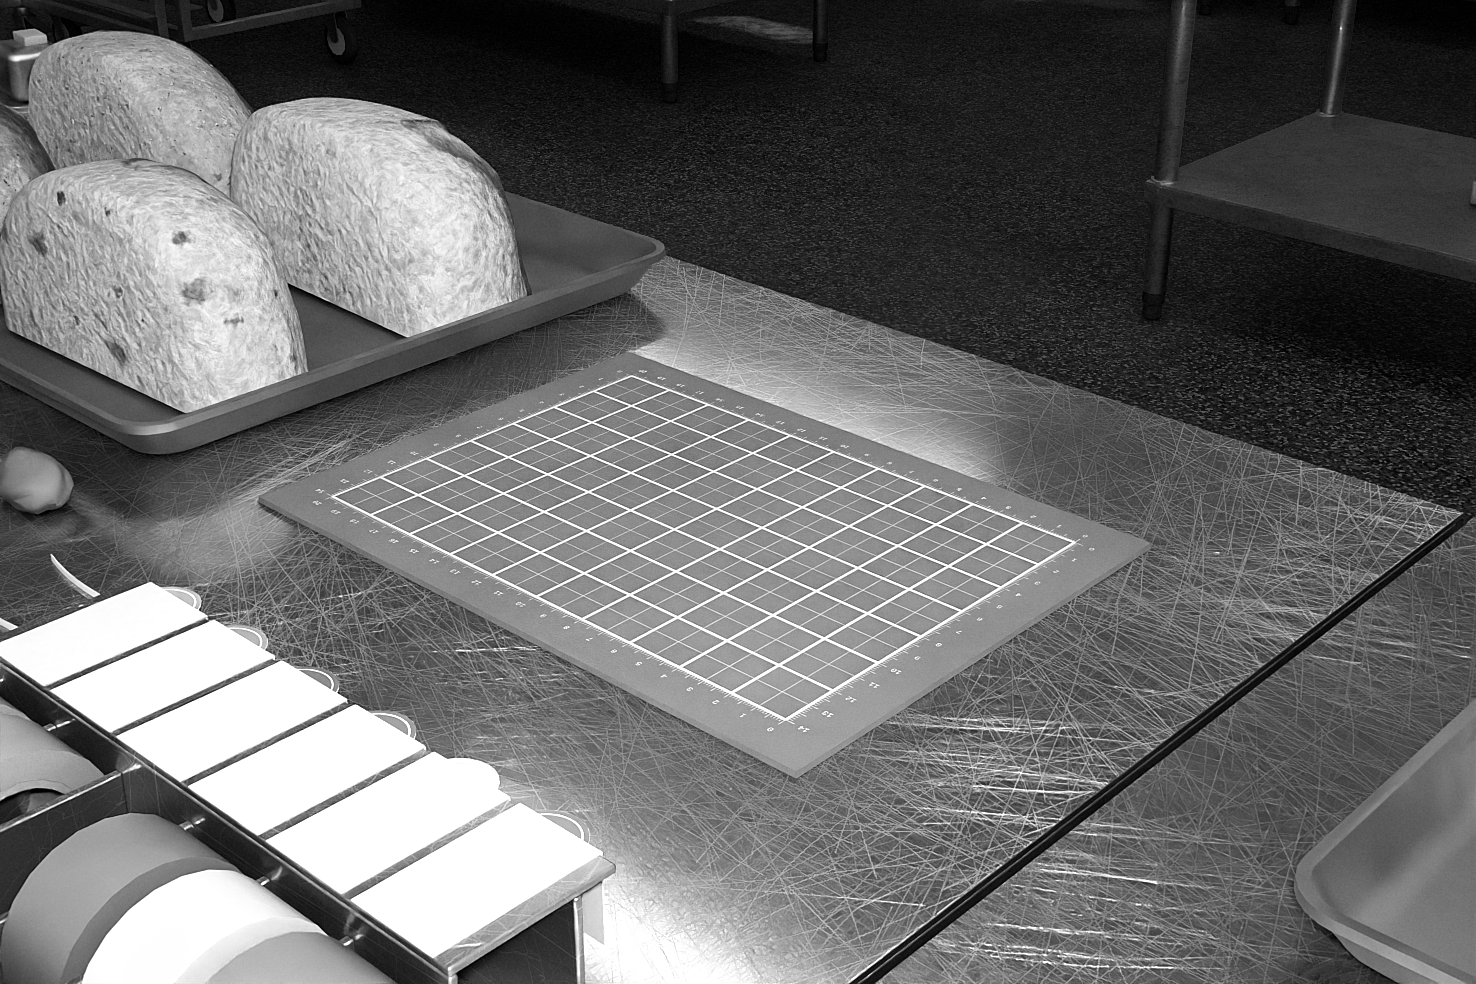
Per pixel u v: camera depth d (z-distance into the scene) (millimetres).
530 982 524
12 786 543
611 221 3926
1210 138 4481
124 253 888
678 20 5520
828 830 621
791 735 664
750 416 901
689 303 1040
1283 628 736
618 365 955
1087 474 855
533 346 984
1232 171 3406
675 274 1080
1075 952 568
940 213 3983
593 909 519
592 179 4177
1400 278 3651
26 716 582
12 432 888
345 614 742
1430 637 731
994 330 3405
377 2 5706
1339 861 574
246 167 1047
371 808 524
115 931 480
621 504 820
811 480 841
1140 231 3887
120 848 503
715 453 865
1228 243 3825
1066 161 4313
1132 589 762
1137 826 623
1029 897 591
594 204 4024
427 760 545
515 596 749
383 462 855
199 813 534
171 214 880
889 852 610
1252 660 715
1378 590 776
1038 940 573
